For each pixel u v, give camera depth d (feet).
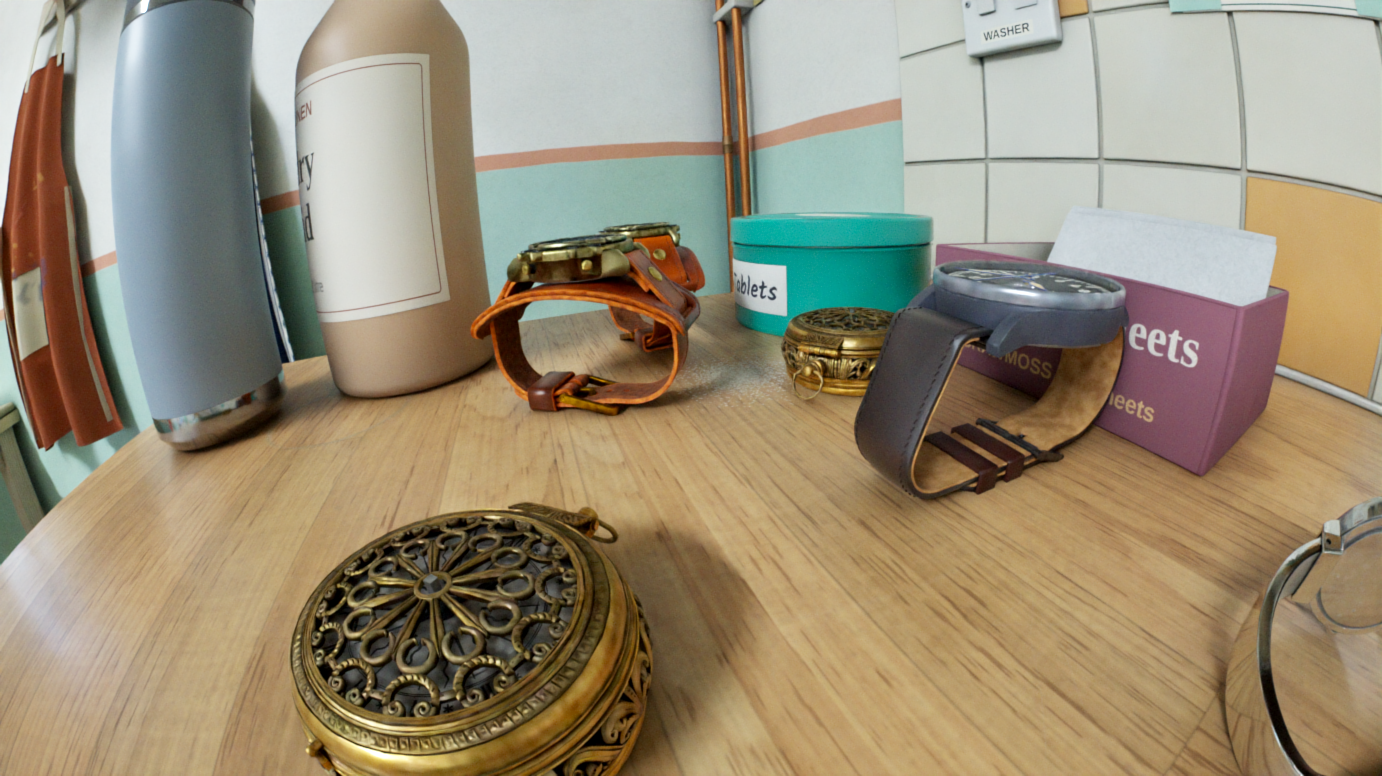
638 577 0.318
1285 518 0.232
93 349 1.278
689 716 0.212
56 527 0.216
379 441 0.525
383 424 0.573
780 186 2.201
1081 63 0.778
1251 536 0.235
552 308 2.439
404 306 0.634
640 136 2.366
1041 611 0.245
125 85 0.274
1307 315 0.439
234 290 0.494
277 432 0.545
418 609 0.175
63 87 0.764
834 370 0.585
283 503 0.380
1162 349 0.366
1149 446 0.387
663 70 2.307
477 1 1.861
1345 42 0.211
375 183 0.569
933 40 1.158
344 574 0.202
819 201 1.934
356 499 0.400
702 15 2.286
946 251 0.668
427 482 0.437
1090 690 0.181
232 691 0.168
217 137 0.423
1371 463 0.223
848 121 1.653
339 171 0.544
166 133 0.344
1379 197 0.250
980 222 1.178
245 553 0.297
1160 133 0.661
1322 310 0.407
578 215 2.364
